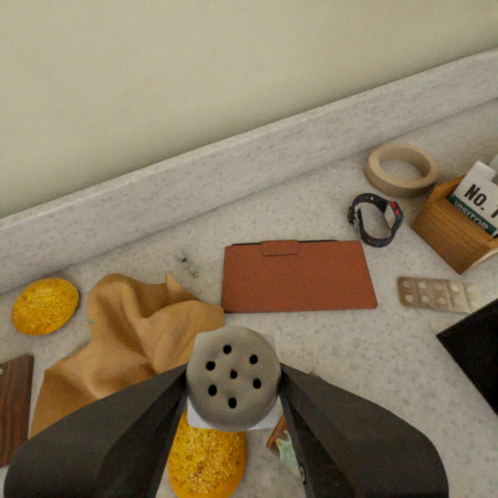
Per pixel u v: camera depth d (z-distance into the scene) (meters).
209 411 0.103
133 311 0.279
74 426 0.066
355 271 0.330
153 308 0.313
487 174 0.272
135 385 0.095
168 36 0.267
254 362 0.198
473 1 0.387
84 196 0.311
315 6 0.304
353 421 0.071
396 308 0.310
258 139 0.355
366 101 0.386
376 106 0.402
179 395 0.110
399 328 0.298
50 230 0.321
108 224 0.352
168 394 0.096
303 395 0.093
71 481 0.053
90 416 0.071
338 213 0.395
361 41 0.360
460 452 0.234
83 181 0.339
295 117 0.367
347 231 0.376
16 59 0.232
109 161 0.335
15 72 0.238
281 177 0.429
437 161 0.441
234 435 0.231
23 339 0.323
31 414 0.277
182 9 0.256
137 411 0.076
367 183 0.424
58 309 0.314
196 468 0.215
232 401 0.186
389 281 0.330
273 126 0.359
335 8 0.315
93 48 0.249
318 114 0.368
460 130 0.481
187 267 0.357
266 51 0.318
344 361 0.283
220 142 0.348
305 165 0.432
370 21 0.345
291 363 0.286
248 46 0.305
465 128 0.483
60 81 0.257
